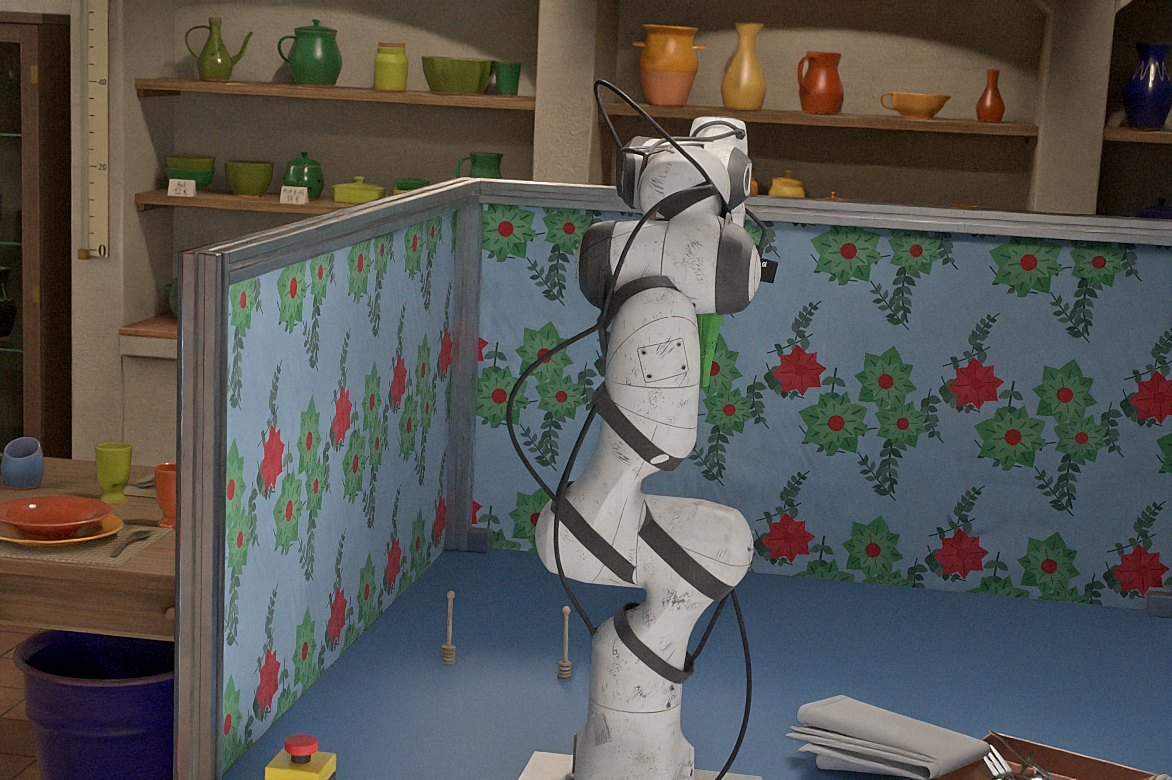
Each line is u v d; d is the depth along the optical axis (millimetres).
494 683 2783
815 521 3392
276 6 5741
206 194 5679
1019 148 5433
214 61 5603
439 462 3392
